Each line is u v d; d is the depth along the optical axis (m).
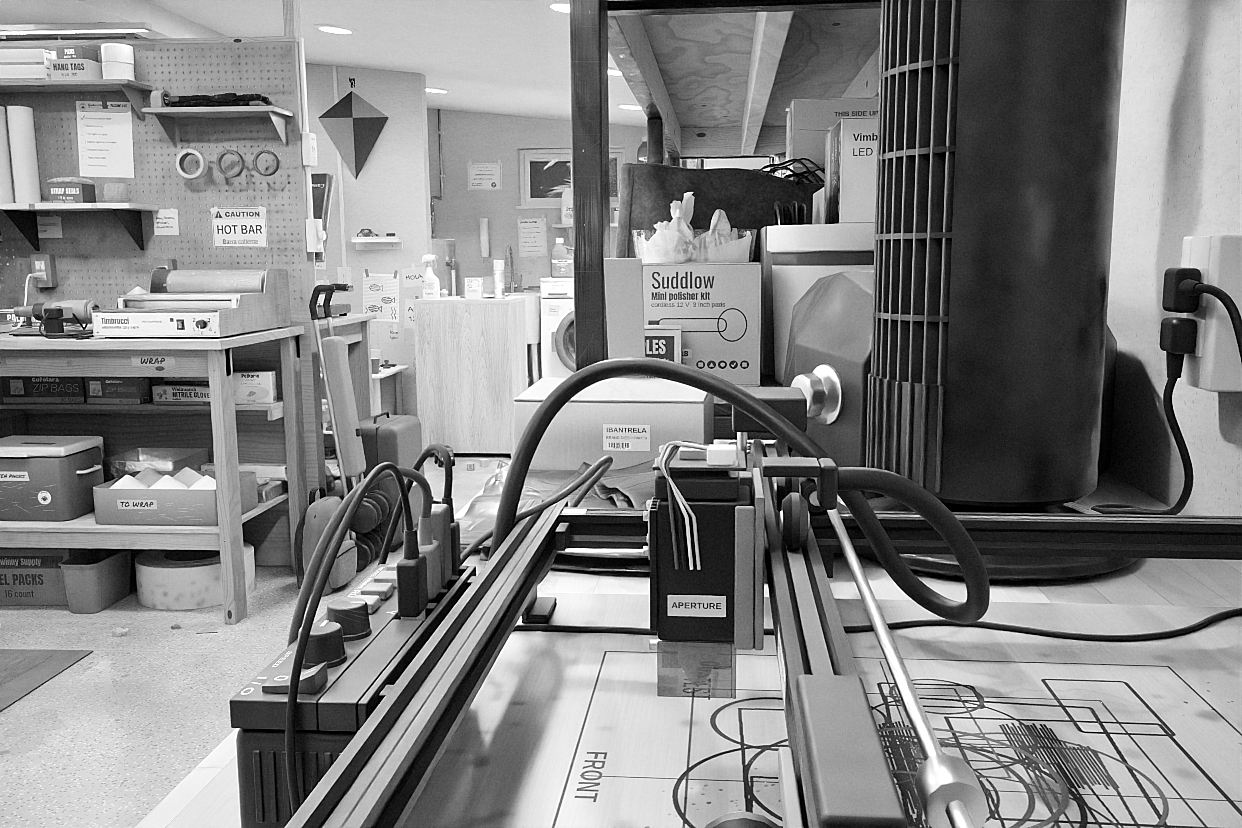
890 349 0.836
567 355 7.774
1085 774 0.474
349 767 0.336
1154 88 1.061
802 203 1.957
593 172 1.379
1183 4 0.997
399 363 6.704
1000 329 0.780
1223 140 0.914
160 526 3.585
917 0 0.789
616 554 0.805
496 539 0.623
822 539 0.644
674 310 1.567
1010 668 0.593
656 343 1.498
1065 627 0.657
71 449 3.671
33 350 3.511
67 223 4.079
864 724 0.275
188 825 0.438
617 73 5.674
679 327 1.504
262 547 4.201
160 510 3.583
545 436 1.201
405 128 6.490
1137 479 1.095
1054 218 0.768
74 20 6.281
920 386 0.813
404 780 0.354
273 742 0.387
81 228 4.078
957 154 0.774
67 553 3.730
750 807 0.447
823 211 1.686
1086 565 0.778
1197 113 0.964
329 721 0.384
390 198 6.559
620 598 0.717
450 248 8.094
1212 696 0.556
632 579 0.801
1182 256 0.906
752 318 1.559
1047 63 0.752
